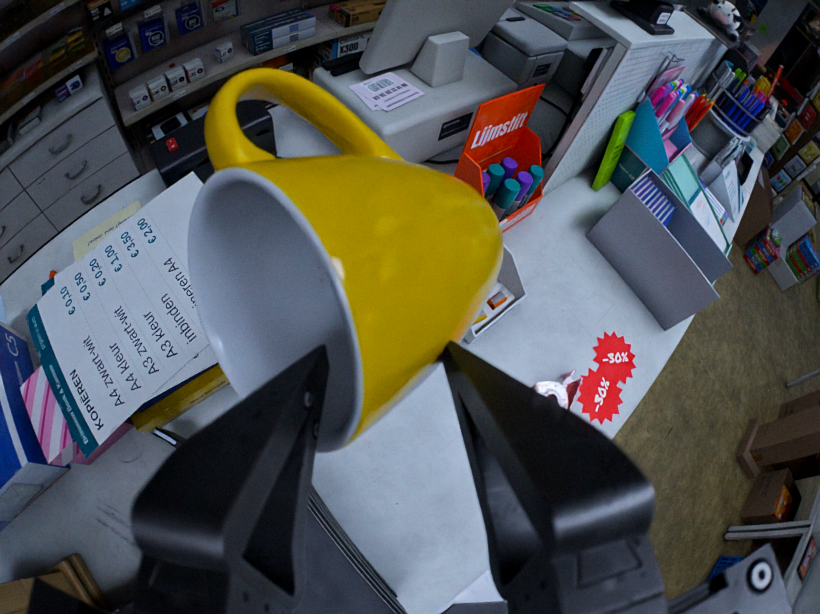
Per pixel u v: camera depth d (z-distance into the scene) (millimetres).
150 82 1179
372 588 279
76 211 1290
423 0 397
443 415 484
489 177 524
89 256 367
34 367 398
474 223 132
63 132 979
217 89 1721
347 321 82
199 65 1254
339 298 81
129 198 539
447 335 116
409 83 554
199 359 350
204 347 355
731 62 781
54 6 594
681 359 1790
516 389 89
